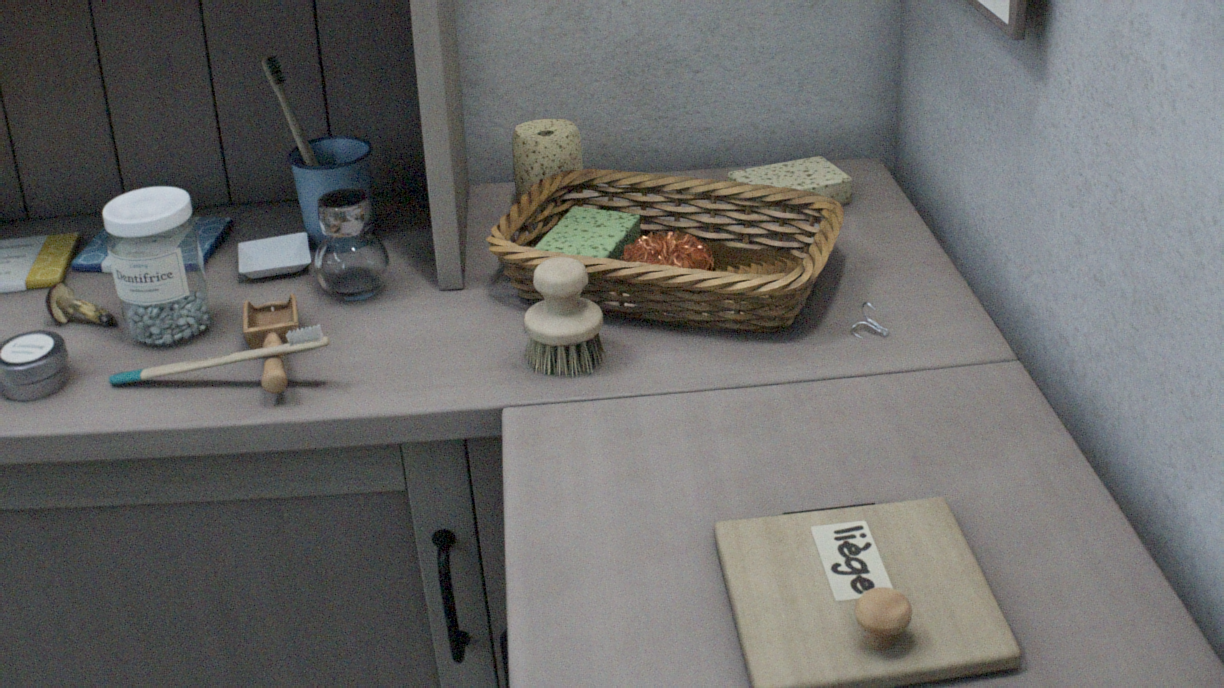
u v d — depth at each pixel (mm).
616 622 734
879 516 796
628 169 1362
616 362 1000
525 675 694
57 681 1048
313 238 1180
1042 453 876
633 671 697
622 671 697
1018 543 789
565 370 977
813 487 850
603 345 1023
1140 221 819
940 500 809
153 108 1228
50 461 917
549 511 830
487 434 956
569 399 954
